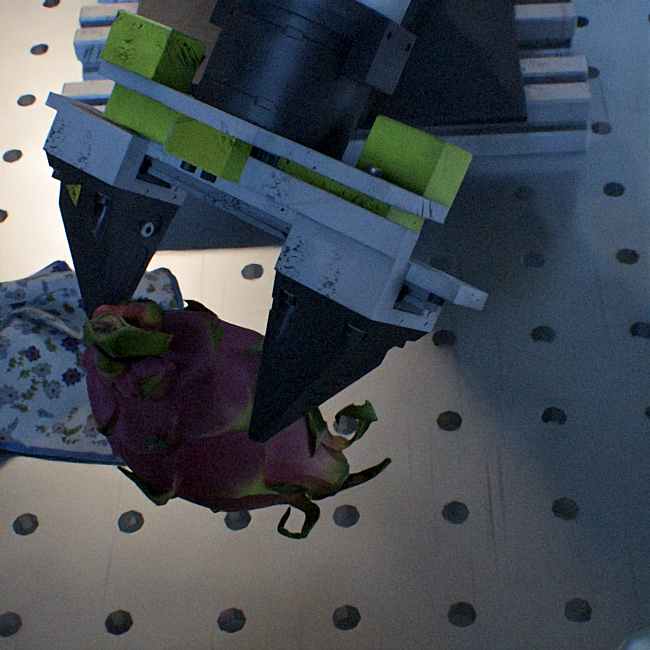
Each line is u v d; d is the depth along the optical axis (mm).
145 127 465
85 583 570
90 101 732
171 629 552
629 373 625
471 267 677
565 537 568
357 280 397
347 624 561
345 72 422
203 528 584
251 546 577
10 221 725
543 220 696
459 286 388
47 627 557
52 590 569
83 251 482
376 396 627
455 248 687
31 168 753
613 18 808
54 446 618
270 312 423
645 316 647
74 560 578
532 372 629
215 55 433
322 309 407
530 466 594
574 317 650
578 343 639
